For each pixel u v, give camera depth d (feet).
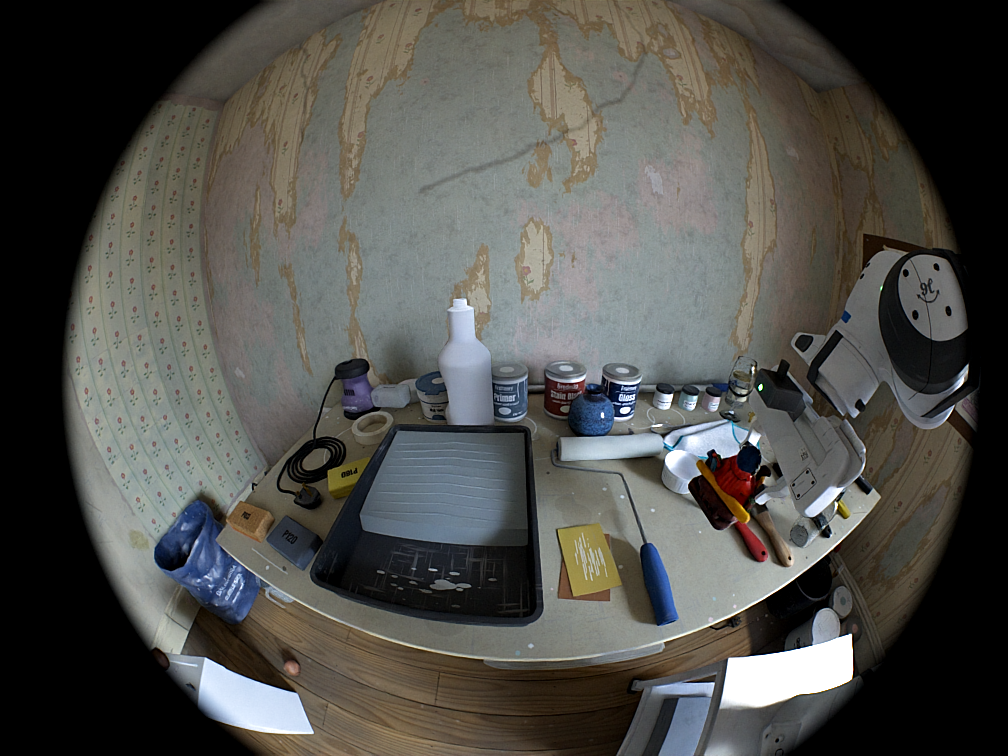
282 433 3.325
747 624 1.652
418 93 1.462
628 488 1.372
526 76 1.413
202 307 2.114
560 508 1.366
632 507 1.252
